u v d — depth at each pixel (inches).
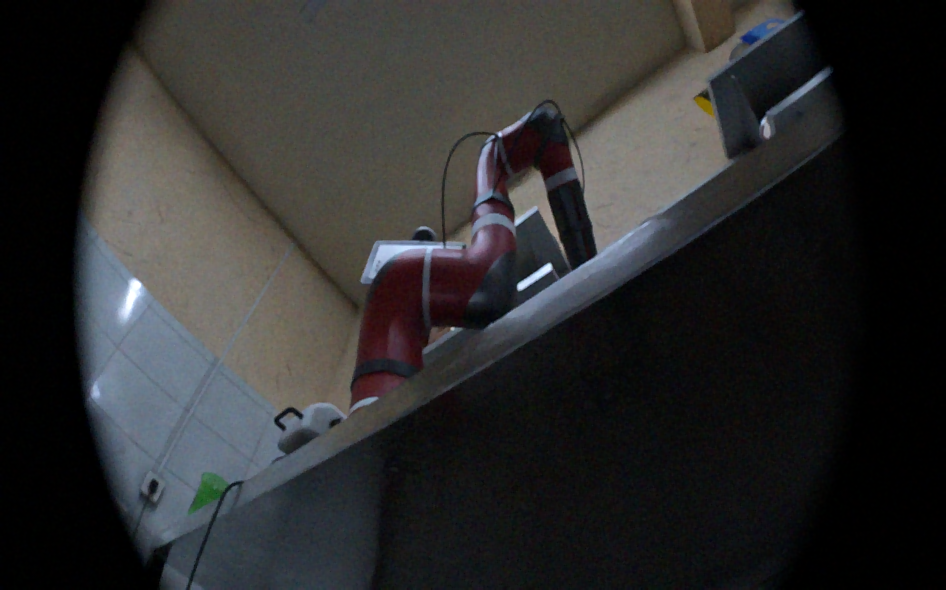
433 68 81.41
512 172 37.98
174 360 62.82
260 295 86.08
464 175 94.16
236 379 72.82
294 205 99.45
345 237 104.33
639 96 76.92
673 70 73.80
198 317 70.54
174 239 71.63
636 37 76.43
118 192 62.81
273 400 78.76
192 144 84.12
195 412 62.74
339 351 102.58
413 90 83.92
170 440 56.80
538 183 84.16
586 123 86.29
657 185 56.05
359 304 116.74
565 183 35.31
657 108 69.22
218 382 69.08
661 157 59.45
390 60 80.63
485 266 26.50
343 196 97.88
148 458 52.25
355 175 94.80
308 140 90.17
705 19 65.58
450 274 26.16
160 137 76.18
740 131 46.22
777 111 32.40
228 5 73.63
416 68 81.46
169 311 65.43
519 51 79.16
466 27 76.97
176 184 76.42
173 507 52.72
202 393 64.99
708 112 52.50
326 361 96.99
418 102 85.28
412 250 27.81
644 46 77.26
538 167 36.91
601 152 73.56
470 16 75.83
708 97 50.95
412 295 26.00
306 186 96.54
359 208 99.60
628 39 76.76
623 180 62.89
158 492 50.56
